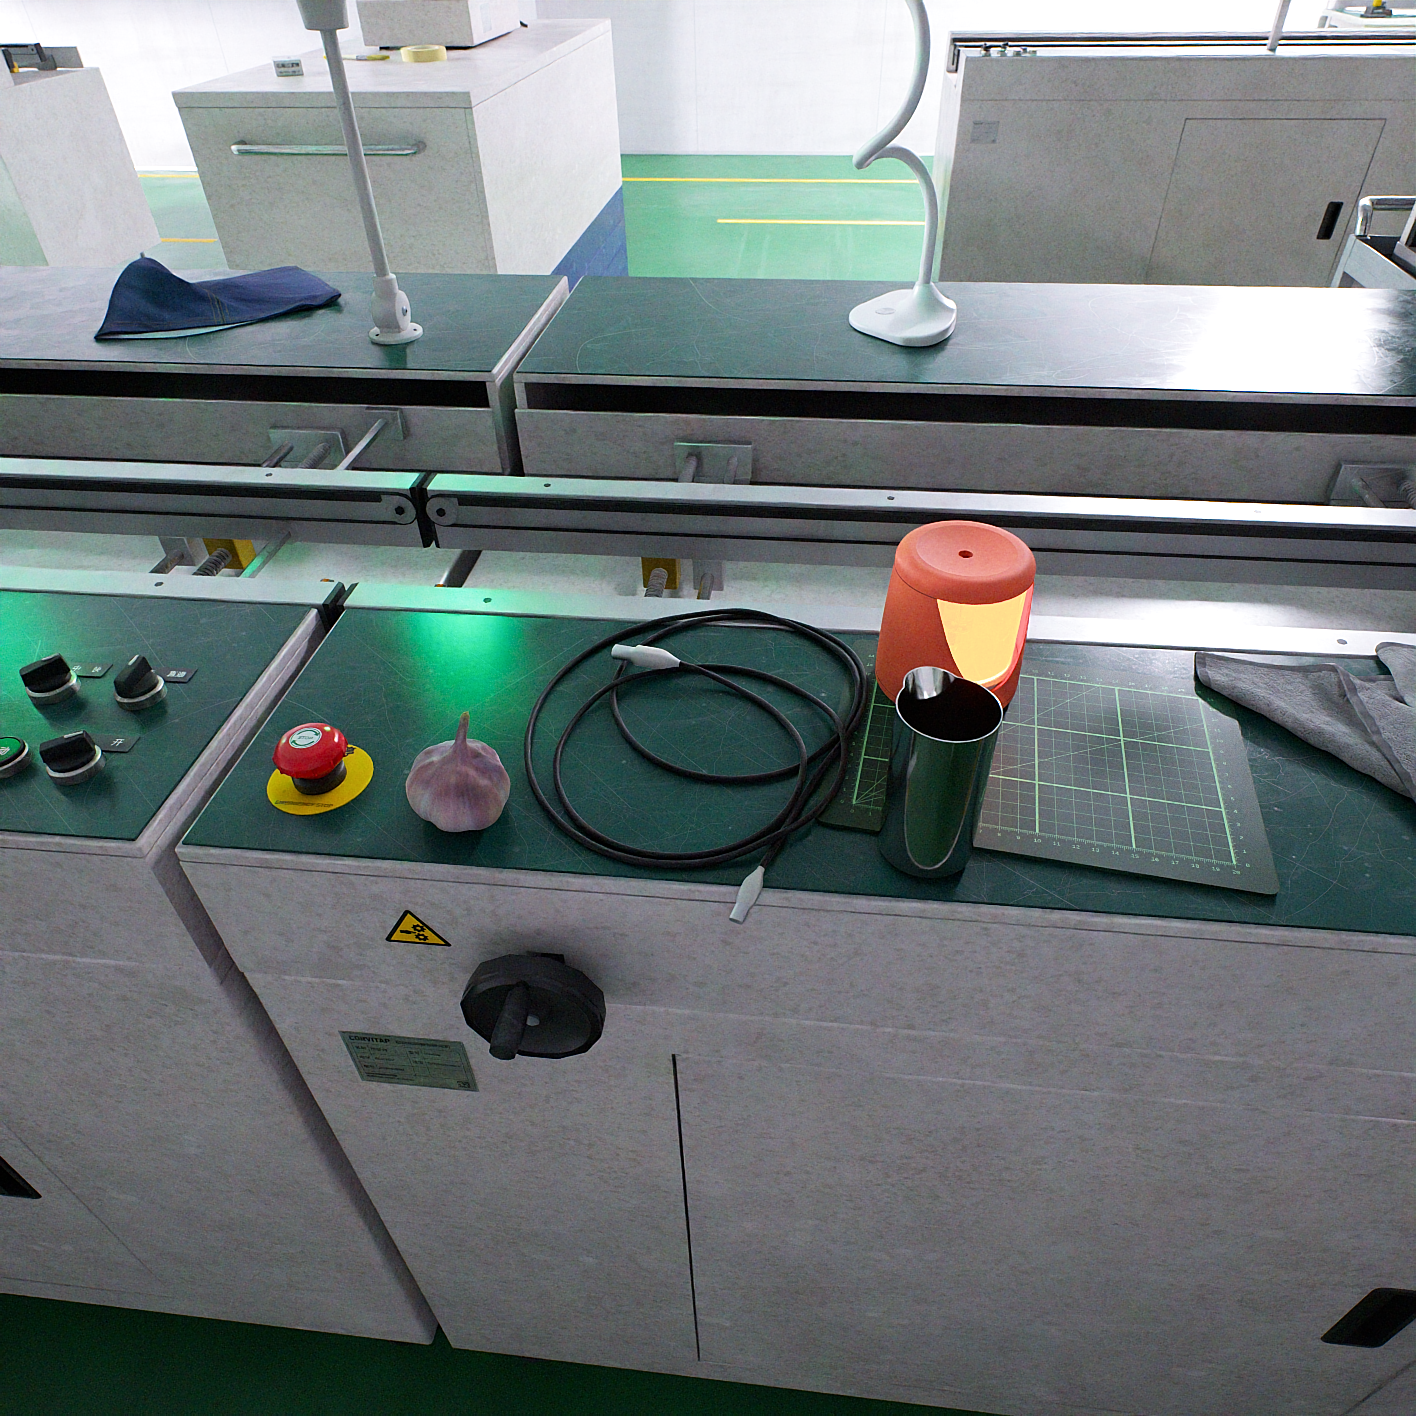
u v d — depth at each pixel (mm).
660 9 5903
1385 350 1073
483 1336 1010
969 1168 669
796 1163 692
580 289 1282
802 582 941
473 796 517
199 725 613
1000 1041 568
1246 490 1037
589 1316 938
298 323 1195
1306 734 579
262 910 563
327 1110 717
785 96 6122
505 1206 793
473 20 2513
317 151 2043
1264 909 490
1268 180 3141
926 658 573
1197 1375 867
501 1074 655
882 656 607
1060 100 3064
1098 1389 916
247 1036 661
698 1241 797
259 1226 880
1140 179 3178
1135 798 547
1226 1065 559
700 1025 591
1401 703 608
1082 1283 769
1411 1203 636
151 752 594
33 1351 1144
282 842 535
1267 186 3152
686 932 533
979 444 1037
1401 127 3014
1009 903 496
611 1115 676
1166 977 514
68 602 723
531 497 850
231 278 1330
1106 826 531
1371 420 1205
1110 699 614
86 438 1149
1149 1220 690
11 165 3652
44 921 595
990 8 5728
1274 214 3201
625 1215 779
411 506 864
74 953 615
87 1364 1133
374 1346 1143
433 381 1348
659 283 1297
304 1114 740
